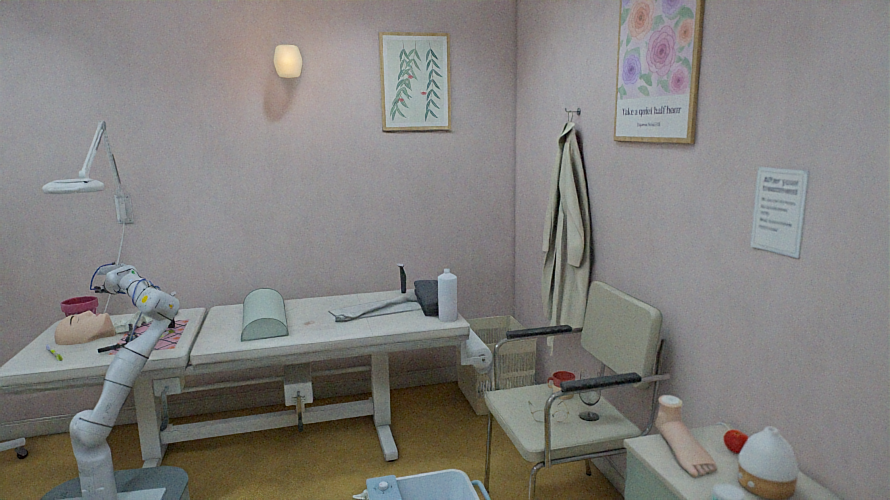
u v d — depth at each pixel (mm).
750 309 1661
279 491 2468
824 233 1413
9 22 2606
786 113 1495
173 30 2767
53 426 2977
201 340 2442
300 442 2845
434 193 3239
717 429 1741
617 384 1900
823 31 1380
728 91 1685
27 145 2715
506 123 3261
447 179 3241
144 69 2770
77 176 2790
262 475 2583
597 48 2367
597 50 2368
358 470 2604
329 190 3094
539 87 2934
